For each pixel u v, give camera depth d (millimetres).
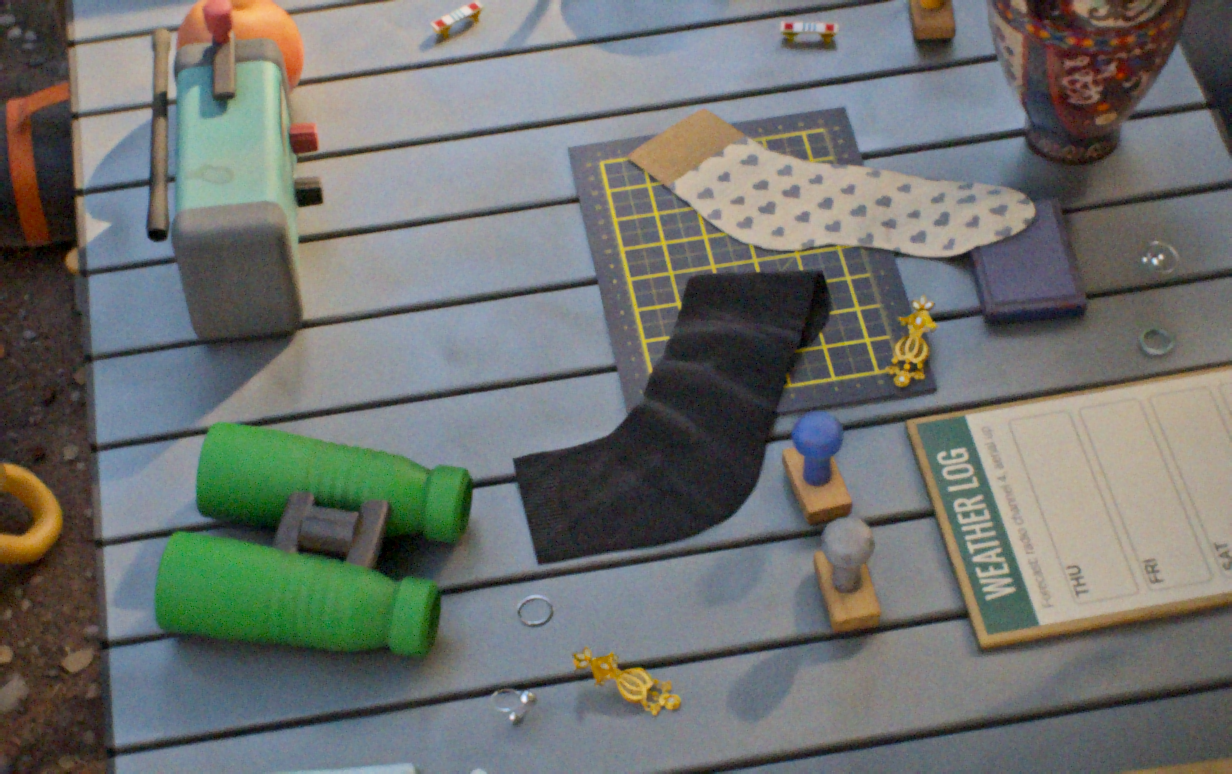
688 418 1548
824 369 1572
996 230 1617
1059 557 1473
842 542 1419
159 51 1648
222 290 1570
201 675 1455
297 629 1433
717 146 1692
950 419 1539
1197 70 1726
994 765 1396
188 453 1556
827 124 1704
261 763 1417
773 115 1716
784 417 1554
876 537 1495
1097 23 1547
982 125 1701
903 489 1516
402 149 1711
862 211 1650
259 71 1625
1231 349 1572
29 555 2398
